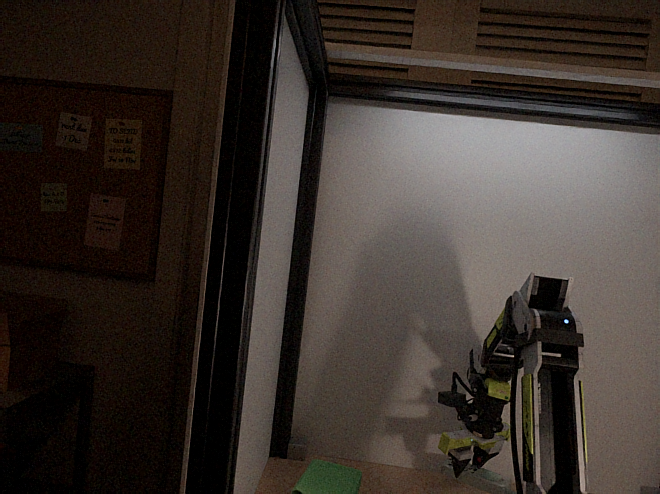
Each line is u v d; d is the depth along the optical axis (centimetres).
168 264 118.8
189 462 44.3
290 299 99.7
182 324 122.9
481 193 100.3
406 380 102.8
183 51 116.6
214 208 43.3
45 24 120.8
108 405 122.8
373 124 101.2
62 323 123.2
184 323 122.8
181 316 122.3
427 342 102.2
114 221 119.6
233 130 42.8
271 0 42.1
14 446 95.2
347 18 118.4
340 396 103.9
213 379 44.4
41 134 120.6
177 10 117.5
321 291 103.3
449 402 93.1
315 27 68.5
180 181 117.8
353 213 102.2
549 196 99.4
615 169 98.3
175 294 118.9
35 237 121.8
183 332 122.9
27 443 125.4
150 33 118.3
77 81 120.6
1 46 122.2
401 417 103.2
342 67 118.3
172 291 119.0
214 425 44.9
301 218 98.9
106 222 119.8
